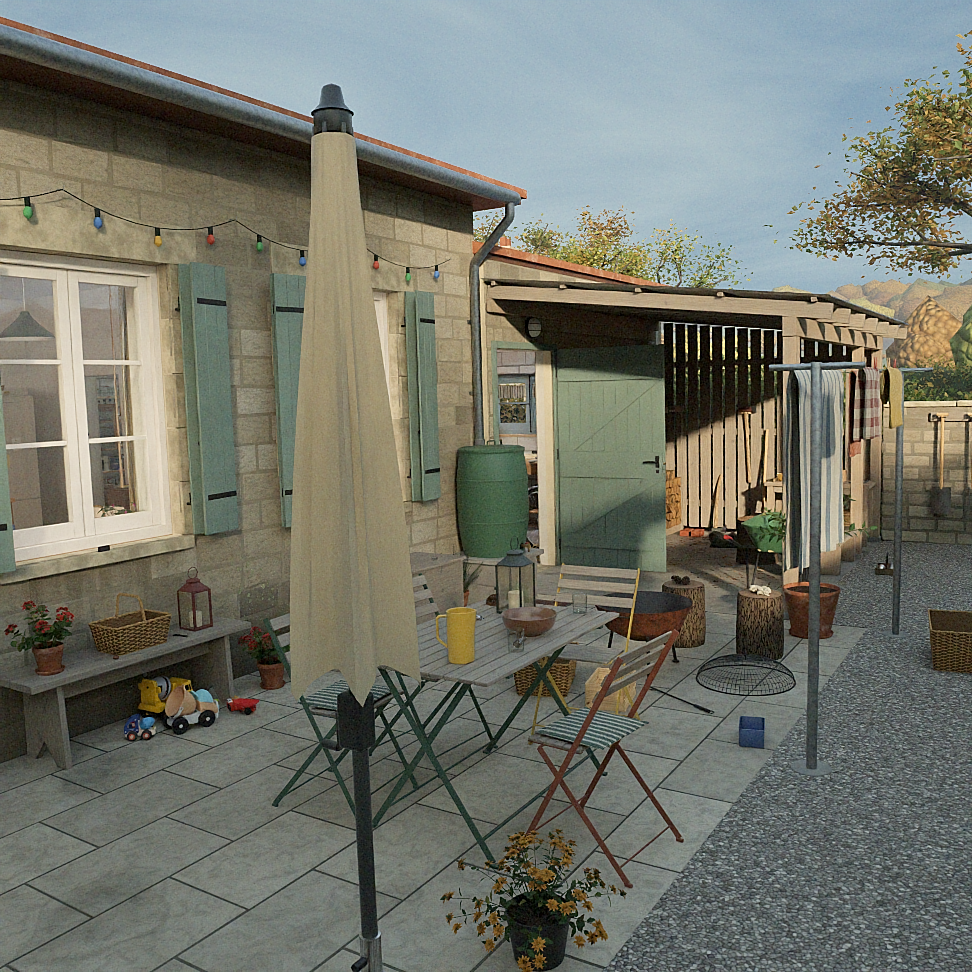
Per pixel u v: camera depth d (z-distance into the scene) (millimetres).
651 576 8315
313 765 4250
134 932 2907
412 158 6197
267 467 5795
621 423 8501
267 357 5765
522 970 2678
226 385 5308
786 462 4156
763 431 10355
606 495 8653
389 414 2096
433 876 3234
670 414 10416
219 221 5393
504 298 7630
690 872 3199
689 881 3139
